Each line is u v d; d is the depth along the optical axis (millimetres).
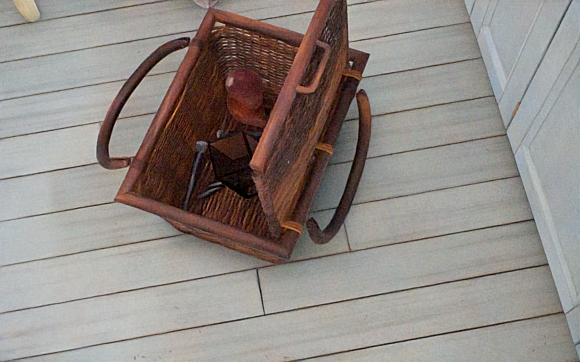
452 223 1496
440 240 1483
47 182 1556
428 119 1581
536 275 1451
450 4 1684
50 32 1690
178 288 1465
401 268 1465
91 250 1500
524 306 1430
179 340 1427
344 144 1566
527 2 1256
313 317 1435
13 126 1606
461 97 1597
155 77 1639
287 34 1395
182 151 1456
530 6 1247
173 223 1425
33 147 1586
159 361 1414
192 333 1431
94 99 1624
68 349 1428
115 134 1591
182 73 1371
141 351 1422
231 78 1418
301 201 1273
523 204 1506
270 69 1497
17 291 1472
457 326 1420
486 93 1599
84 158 1573
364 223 1501
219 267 1477
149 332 1435
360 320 1430
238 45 1474
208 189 1515
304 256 1480
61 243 1506
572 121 1165
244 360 1409
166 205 1279
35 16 1689
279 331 1427
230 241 1386
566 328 1413
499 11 1393
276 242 1250
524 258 1465
